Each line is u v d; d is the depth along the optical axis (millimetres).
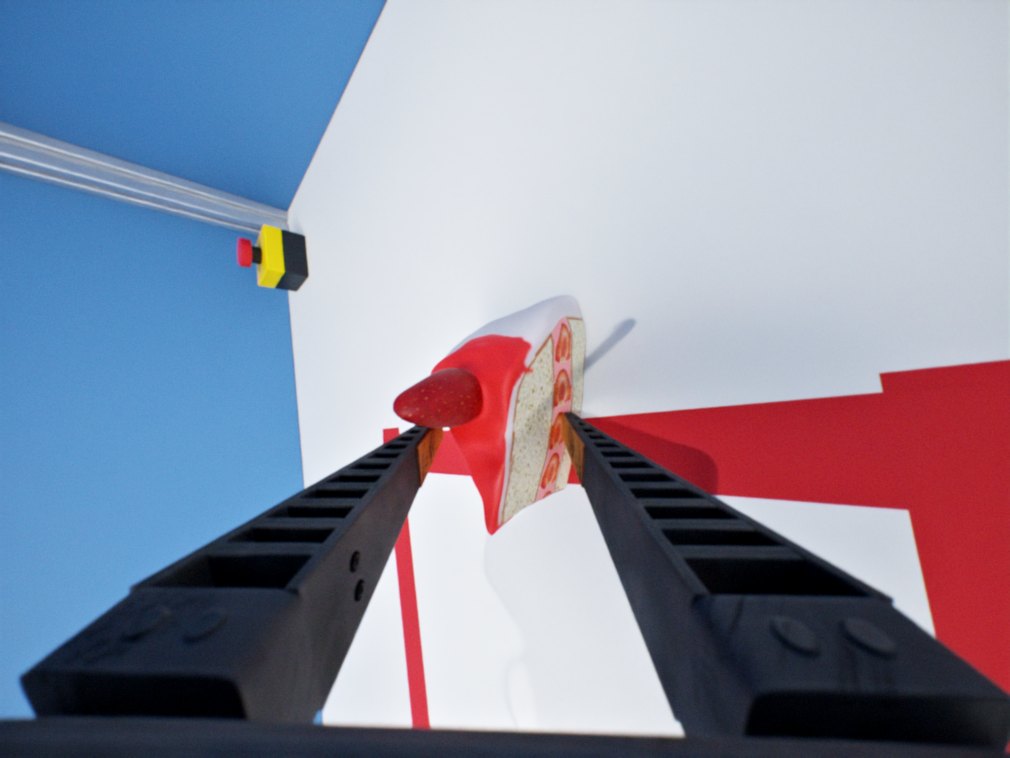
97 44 300
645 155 143
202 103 363
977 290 86
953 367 89
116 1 273
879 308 98
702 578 56
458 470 246
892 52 94
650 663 150
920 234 92
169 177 449
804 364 110
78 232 409
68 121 364
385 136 306
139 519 411
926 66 90
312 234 467
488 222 214
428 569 282
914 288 93
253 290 535
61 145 384
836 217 103
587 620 173
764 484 118
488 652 230
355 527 68
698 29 127
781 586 55
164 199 444
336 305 412
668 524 64
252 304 531
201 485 457
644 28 141
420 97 263
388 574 337
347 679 435
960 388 88
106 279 420
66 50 302
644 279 145
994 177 84
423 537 286
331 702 487
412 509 297
